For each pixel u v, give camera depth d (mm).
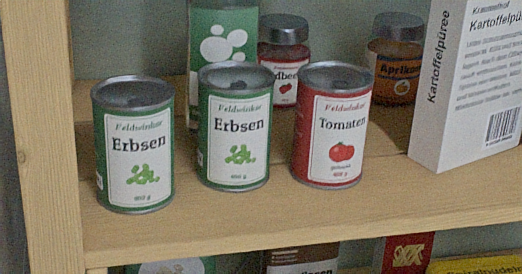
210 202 704
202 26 749
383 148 819
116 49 947
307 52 890
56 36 533
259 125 699
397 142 834
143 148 651
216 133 697
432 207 715
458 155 779
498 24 726
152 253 643
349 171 731
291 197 719
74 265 625
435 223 705
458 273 882
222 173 714
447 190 744
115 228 659
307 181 738
